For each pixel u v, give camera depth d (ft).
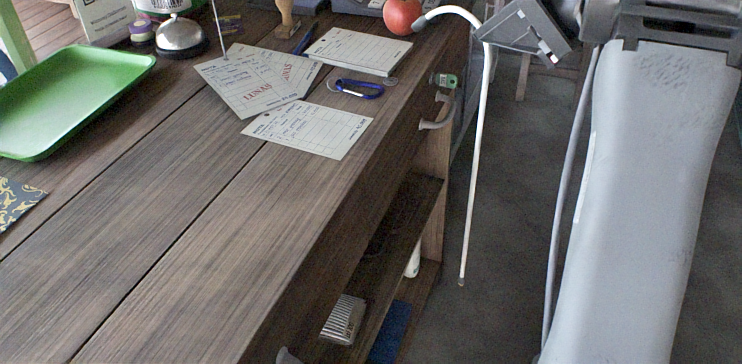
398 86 2.664
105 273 1.797
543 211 6.258
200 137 2.369
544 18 1.751
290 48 2.987
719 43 0.788
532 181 6.658
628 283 0.815
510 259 5.720
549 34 1.770
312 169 2.188
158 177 2.168
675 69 0.802
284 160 2.235
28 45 6.419
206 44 2.972
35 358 1.554
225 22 3.218
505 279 5.521
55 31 10.157
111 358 1.554
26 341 1.598
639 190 0.819
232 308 1.682
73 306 1.696
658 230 0.809
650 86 0.813
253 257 1.838
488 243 5.896
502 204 6.357
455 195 6.489
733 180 6.604
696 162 0.802
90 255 1.858
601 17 0.869
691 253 0.811
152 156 2.273
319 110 2.509
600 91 0.865
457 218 6.193
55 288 1.750
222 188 2.113
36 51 9.551
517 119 7.672
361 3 3.259
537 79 8.487
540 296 5.355
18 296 1.726
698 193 0.806
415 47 2.969
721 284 5.411
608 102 0.844
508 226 6.085
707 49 0.799
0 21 6.081
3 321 1.653
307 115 2.479
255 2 3.440
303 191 2.087
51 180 2.165
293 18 3.144
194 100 2.598
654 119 0.815
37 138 2.364
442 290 5.428
